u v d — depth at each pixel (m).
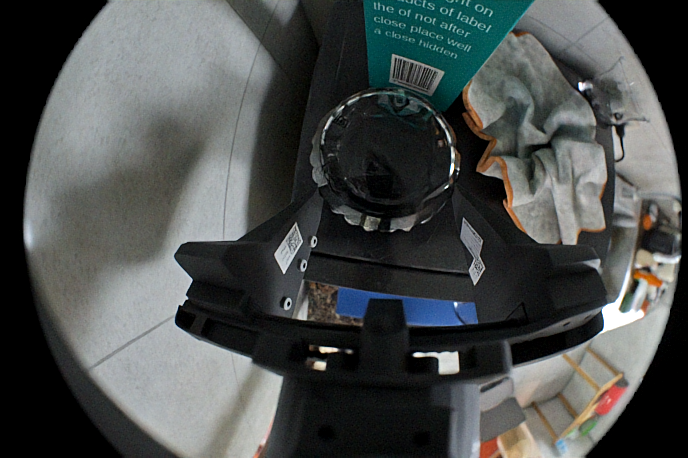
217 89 0.131
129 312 0.077
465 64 0.100
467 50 0.087
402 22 0.085
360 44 0.176
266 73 0.191
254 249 0.073
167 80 0.082
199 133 0.128
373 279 0.202
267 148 0.240
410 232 0.192
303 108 0.321
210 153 0.146
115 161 0.064
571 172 0.128
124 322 0.072
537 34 0.144
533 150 0.165
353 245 0.198
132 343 0.074
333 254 0.202
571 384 1.248
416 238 0.192
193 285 0.070
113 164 0.064
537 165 0.143
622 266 0.409
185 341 0.128
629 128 0.133
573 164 0.128
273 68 0.201
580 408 0.867
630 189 0.299
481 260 0.087
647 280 0.269
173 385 0.102
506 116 0.166
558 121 0.128
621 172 0.341
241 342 0.065
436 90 0.146
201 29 0.087
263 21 0.147
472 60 0.093
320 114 0.188
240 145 0.186
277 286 0.089
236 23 0.116
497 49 0.150
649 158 0.163
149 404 0.070
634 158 0.225
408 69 0.132
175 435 0.080
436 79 0.131
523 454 0.725
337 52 0.179
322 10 0.215
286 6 0.170
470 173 0.181
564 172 0.128
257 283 0.076
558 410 1.123
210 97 0.127
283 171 0.300
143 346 0.083
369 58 0.134
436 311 0.464
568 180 0.128
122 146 0.067
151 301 0.098
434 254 0.192
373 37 0.107
